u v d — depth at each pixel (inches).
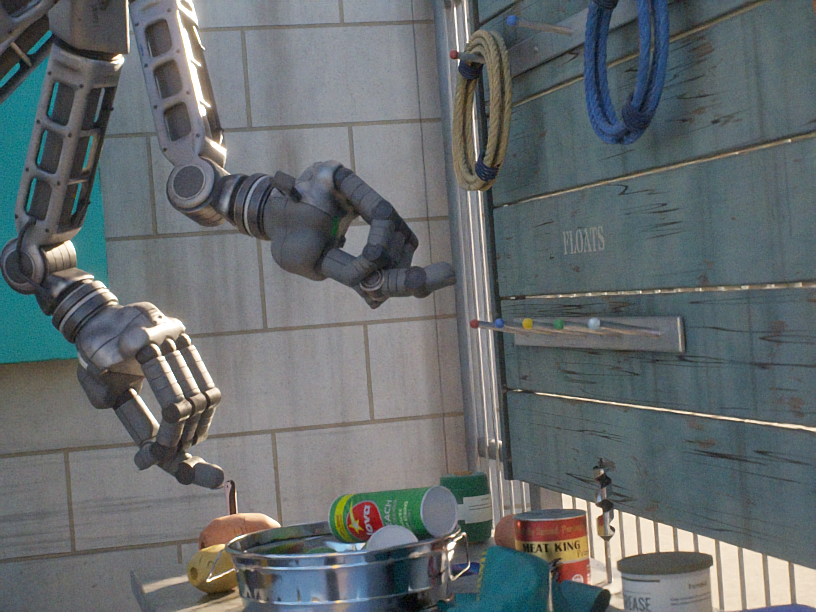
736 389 78.48
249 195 87.76
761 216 74.48
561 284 101.41
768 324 74.72
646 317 87.71
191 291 137.05
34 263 89.24
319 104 139.66
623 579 74.54
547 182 102.67
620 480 94.13
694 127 80.89
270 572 83.60
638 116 81.30
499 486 132.42
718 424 80.64
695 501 84.04
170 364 88.17
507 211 110.85
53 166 88.38
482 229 142.71
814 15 68.52
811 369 71.08
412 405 141.13
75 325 88.75
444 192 142.00
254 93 138.43
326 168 86.03
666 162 84.53
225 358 137.61
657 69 79.20
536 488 111.69
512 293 111.13
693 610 73.29
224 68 137.89
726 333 79.10
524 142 106.44
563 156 99.48
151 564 136.03
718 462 80.97
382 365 140.59
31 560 133.88
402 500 88.22
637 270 89.28
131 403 89.59
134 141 136.15
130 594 135.62
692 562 73.85
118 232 135.77
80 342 88.34
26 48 96.11
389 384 140.70
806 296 71.02
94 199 123.16
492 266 114.25
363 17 140.60
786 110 71.52
